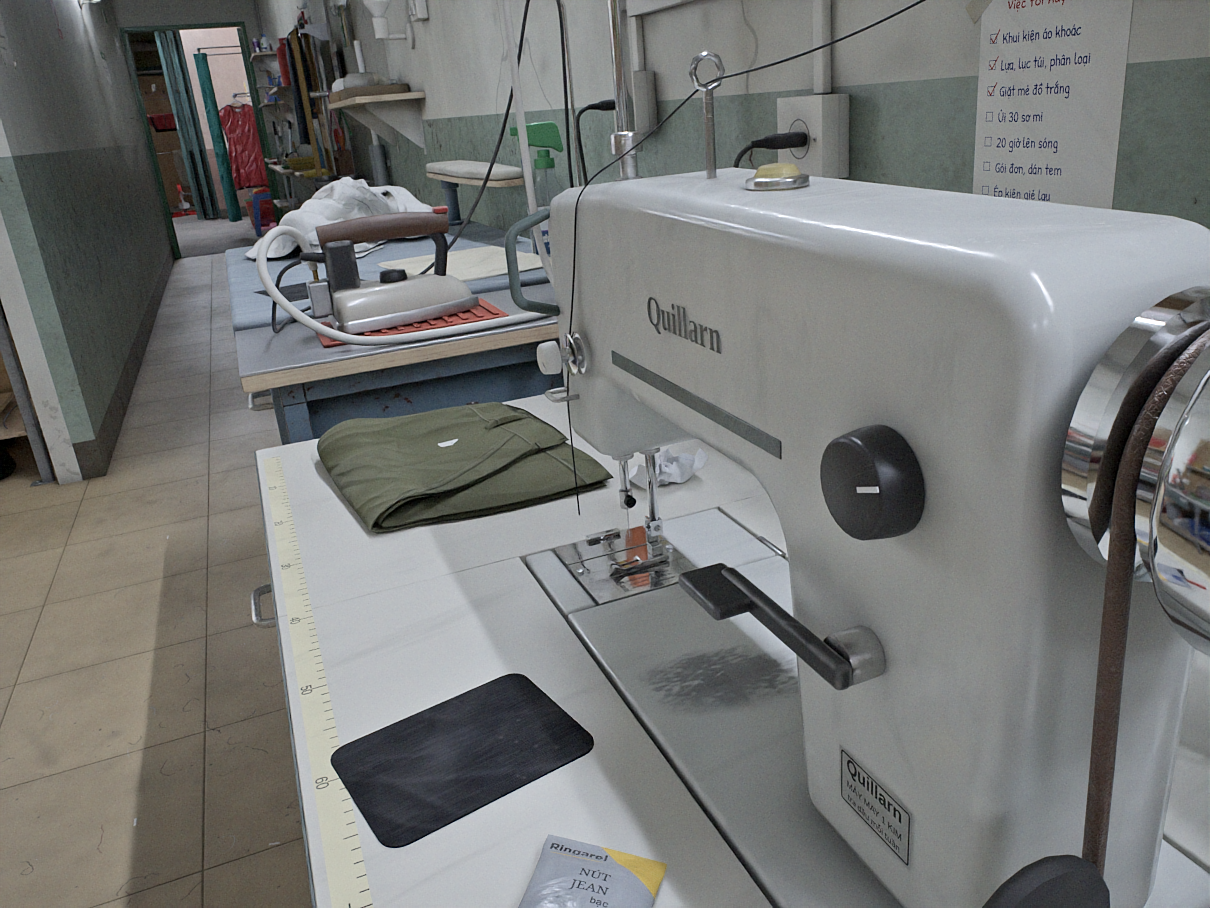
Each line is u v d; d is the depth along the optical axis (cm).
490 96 218.8
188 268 847.0
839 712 41.5
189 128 1277.5
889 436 33.0
